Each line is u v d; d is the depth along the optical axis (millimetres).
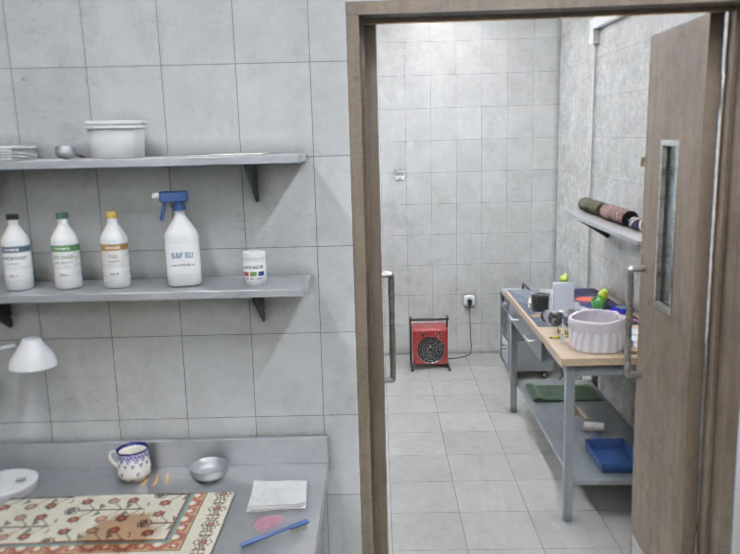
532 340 4021
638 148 4109
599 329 3377
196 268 1990
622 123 4366
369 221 2246
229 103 2036
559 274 5969
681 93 2349
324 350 2161
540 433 4548
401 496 3803
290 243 2105
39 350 2005
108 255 1971
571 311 3925
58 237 1967
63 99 2040
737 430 2191
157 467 2208
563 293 4106
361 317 2142
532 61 5814
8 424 2213
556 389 4704
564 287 4101
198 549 1747
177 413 2201
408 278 6139
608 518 3545
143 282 2070
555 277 6107
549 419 4236
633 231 3713
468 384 5463
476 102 5875
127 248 2000
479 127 5910
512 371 4850
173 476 2146
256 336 2156
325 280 2123
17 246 1974
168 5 1992
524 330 4304
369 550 2275
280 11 1991
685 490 2394
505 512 3619
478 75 5838
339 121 2042
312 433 2208
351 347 2159
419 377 5648
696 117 2233
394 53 5814
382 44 5803
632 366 3394
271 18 1995
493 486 3885
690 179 2285
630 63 4213
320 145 2054
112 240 1965
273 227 2097
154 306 2143
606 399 4528
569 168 5584
